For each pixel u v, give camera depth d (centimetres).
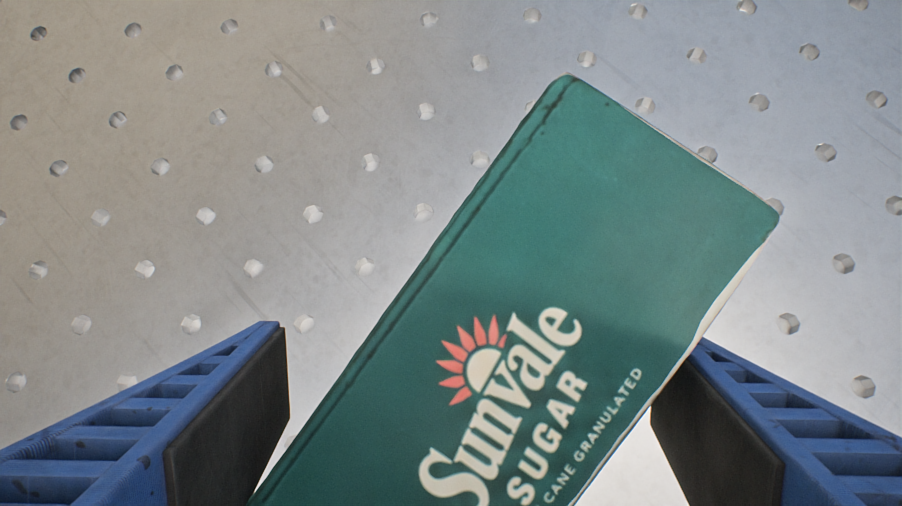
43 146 46.3
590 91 10.0
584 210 9.9
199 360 10.3
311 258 42.4
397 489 9.9
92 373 41.4
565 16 46.1
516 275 9.9
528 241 9.9
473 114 44.4
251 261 43.0
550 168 10.0
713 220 9.6
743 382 10.0
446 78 45.4
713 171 9.7
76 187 45.2
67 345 42.0
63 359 41.8
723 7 45.3
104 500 6.5
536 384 9.7
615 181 9.9
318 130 45.0
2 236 44.6
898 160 41.3
